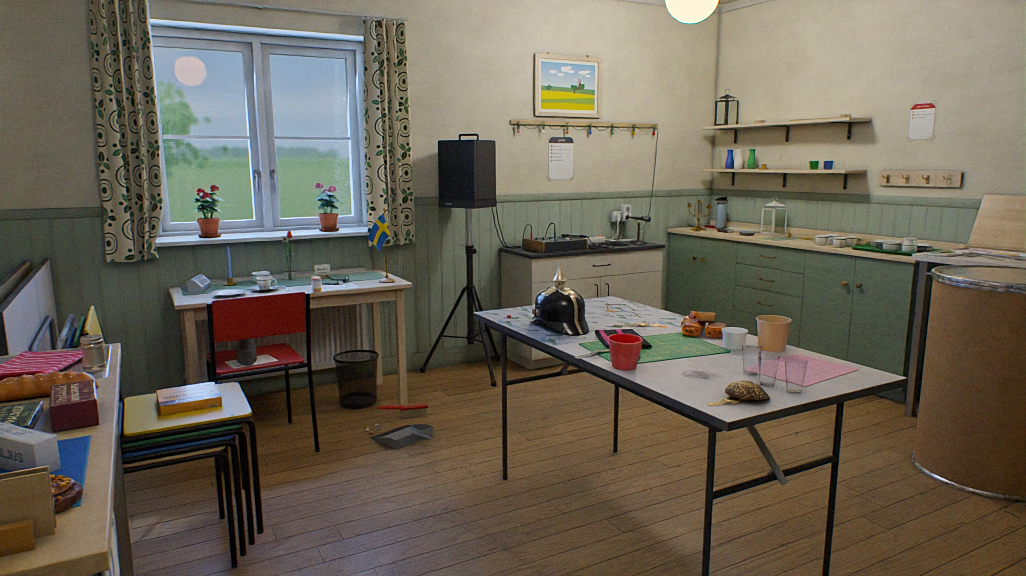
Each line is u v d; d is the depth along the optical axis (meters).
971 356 2.872
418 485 3.025
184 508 2.834
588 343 2.505
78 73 3.546
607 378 2.248
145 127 3.699
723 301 5.102
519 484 3.029
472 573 2.375
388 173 4.292
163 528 2.679
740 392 1.880
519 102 4.767
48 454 1.197
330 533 2.636
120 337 3.826
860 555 2.470
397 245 4.507
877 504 2.836
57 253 3.624
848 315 4.203
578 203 5.127
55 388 1.491
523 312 3.038
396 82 4.208
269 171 4.282
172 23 3.777
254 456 2.389
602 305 3.177
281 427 3.698
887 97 4.340
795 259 4.506
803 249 4.447
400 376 3.948
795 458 3.278
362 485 3.028
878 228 4.469
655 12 5.187
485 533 2.630
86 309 3.727
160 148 3.988
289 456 3.332
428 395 4.194
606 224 5.278
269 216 4.295
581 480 3.064
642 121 5.289
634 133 5.215
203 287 3.631
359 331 4.382
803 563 2.423
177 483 3.056
